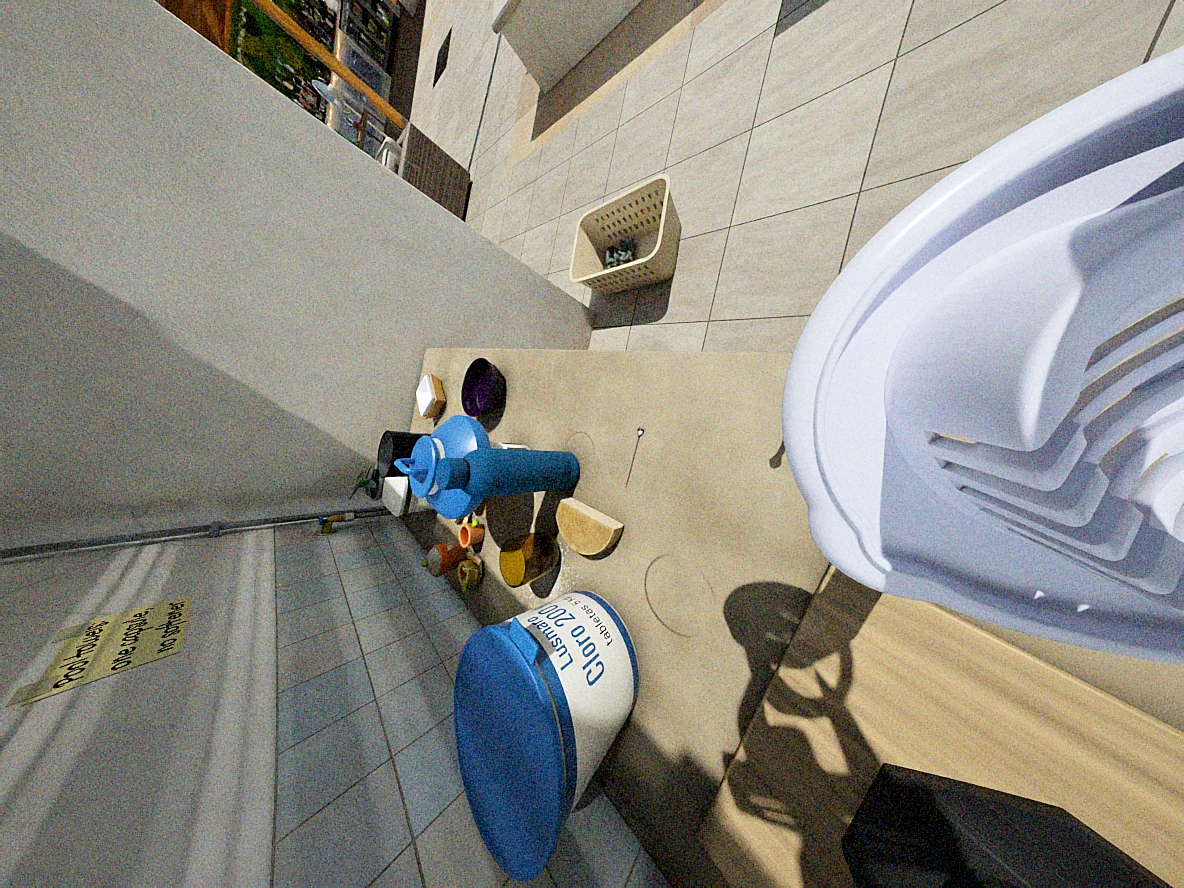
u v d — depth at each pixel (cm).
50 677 42.8
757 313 116.5
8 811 32.6
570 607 39.5
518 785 27.9
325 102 621.7
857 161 101.3
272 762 37.5
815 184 108.5
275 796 34.4
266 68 605.3
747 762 29.0
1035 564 5.9
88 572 59.9
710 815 30.6
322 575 68.3
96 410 63.4
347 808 34.3
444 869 31.5
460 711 35.6
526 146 252.0
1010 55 83.3
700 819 32.4
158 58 62.3
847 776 24.6
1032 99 79.9
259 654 49.5
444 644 56.8
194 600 57.3
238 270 72.8
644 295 153.7
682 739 34.4
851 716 24.7
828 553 7.1
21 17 54.5
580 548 44.2
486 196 293.9
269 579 65.4
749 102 128.4
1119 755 18.0
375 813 34.3
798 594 28.9
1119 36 74.0
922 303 5.6
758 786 28.3
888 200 94.9
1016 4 84.2
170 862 30.4
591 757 29.0
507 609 58.4
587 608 40.1
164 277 66.0
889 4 101.5
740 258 123.3
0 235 55.1
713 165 136.1
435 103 441.9
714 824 30.3
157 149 63.3
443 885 30.6
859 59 104.7
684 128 148.9
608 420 47.0
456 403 84.2
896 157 95.0
